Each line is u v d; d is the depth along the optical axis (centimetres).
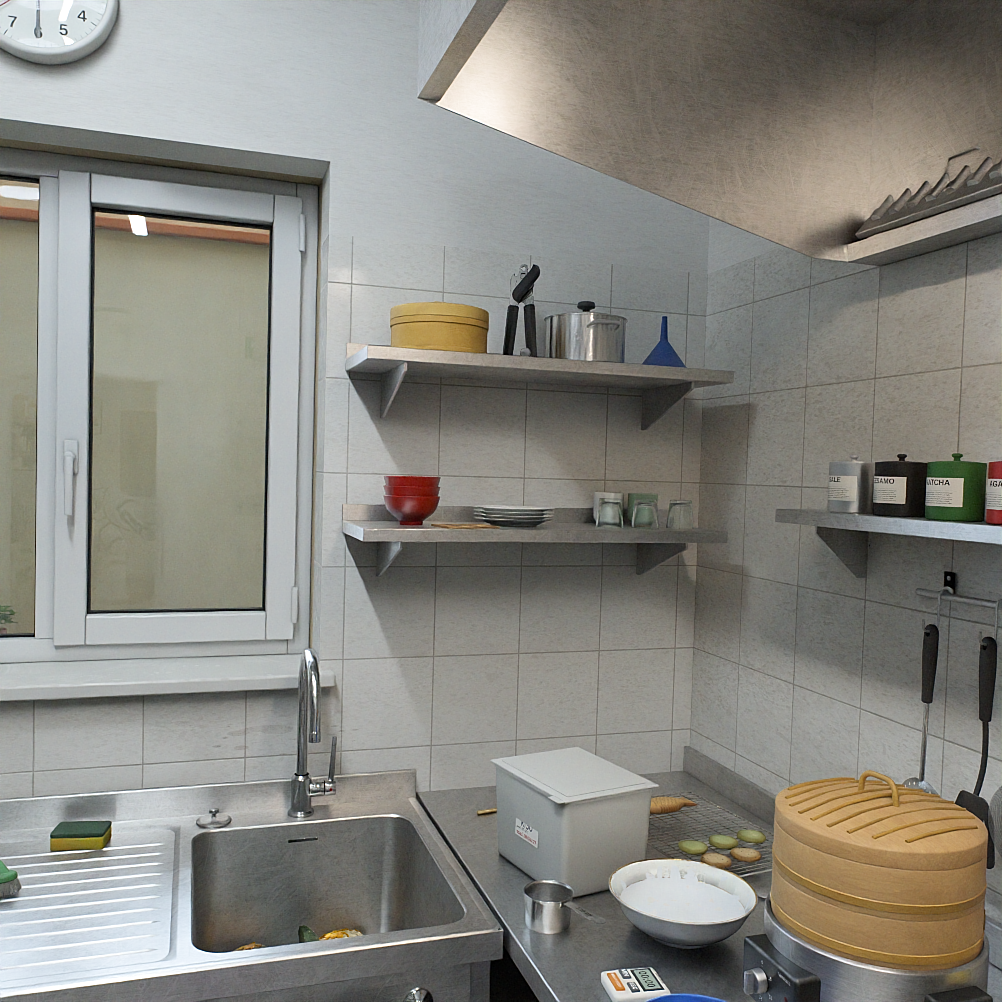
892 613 163.3
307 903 188.1
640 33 150.7
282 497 210.6
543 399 212.7
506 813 171.3
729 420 214.0
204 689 188.1
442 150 202.8
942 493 137.7
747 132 157.6
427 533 178.6
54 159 195.0
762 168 158.8
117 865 166.6
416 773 207.4
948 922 113.5
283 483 210.5
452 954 143.8
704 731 222.2
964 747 147.7
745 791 202.1
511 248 208.6
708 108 155.1
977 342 146.5
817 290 184.4
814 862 118.3
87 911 149.3
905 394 161.2
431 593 206.6
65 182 193.9
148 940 140.9
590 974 133.6
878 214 159.5
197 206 202.1
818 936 117.7
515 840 168.8
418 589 205.6
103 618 200.1
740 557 208.8
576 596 217.4
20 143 190.1
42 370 196.2
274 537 210.4
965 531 130.0
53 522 198.2
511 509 189.0
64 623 197.7
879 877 113.5
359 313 198.8
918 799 125.3
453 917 158.6
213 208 203.2
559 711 217.4
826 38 161.6
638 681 223.5
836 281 179.0
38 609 198.0
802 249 162.0
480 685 211.1
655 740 225.6
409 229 201.3
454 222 204.3
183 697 191.3
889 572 164.2
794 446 190.7
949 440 151.6
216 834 182.5
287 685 193.2
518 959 141.8
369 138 197.8
